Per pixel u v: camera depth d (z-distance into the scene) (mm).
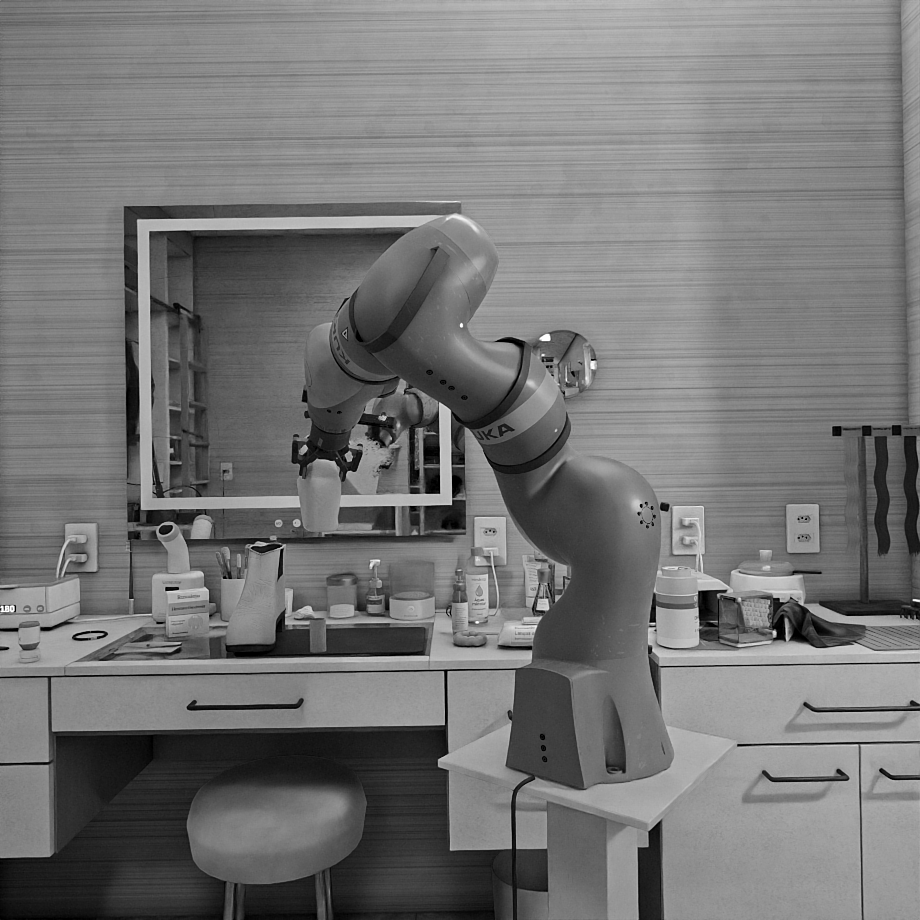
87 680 1401
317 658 1426
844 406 1896
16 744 1400
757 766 1403
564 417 1032
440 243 908
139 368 1856
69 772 1466
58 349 1893
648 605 1080
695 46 1901
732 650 1438
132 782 1886
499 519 1884
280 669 1398
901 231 1900
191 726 1401
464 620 1587
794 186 1900
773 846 1402
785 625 1494
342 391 1272
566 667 1039
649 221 1898
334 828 1470
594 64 1900
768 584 1693
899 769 1404
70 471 1891
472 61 1900
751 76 1901
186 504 1854
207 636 1622
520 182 1898
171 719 1401
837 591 1893
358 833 1542
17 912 1883
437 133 1898
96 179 1896
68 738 1465
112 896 1884
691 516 1885
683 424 1895
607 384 1895
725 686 1404
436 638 1574
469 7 1901
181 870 1885
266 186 1896
